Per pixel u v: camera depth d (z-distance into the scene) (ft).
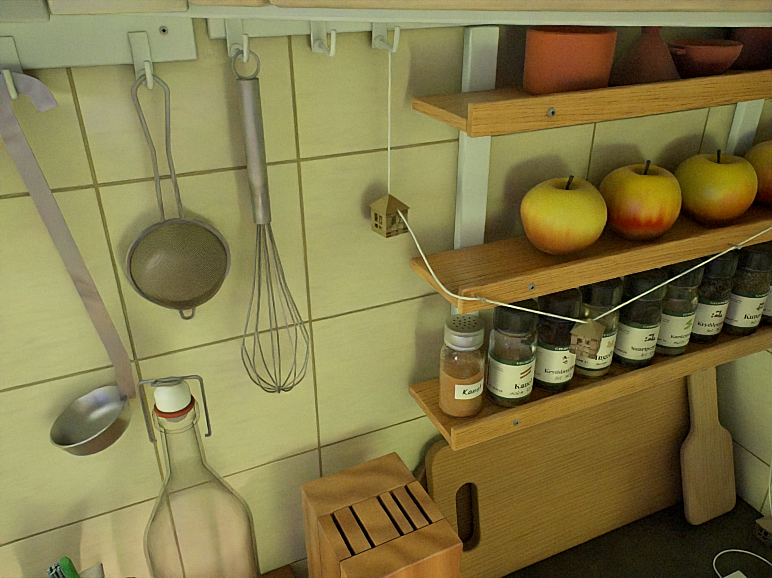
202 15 0.537
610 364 2.199
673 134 2.236
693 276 2.162
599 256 1.852
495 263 1.906
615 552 2.695
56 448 1.774
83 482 1.854
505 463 2.440
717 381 2.956
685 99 1.711
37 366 1.654
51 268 1.565
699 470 2.766
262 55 1.556
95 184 1.524
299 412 2.074
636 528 2.805
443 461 2.318
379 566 1.694
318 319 1.950
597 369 2.168
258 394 1.976
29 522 1.837
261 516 2.198
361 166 1.791
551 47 1.622
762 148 2.229
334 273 1.904
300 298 1.892
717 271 2.244
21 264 1.533
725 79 1.740
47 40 1.343
